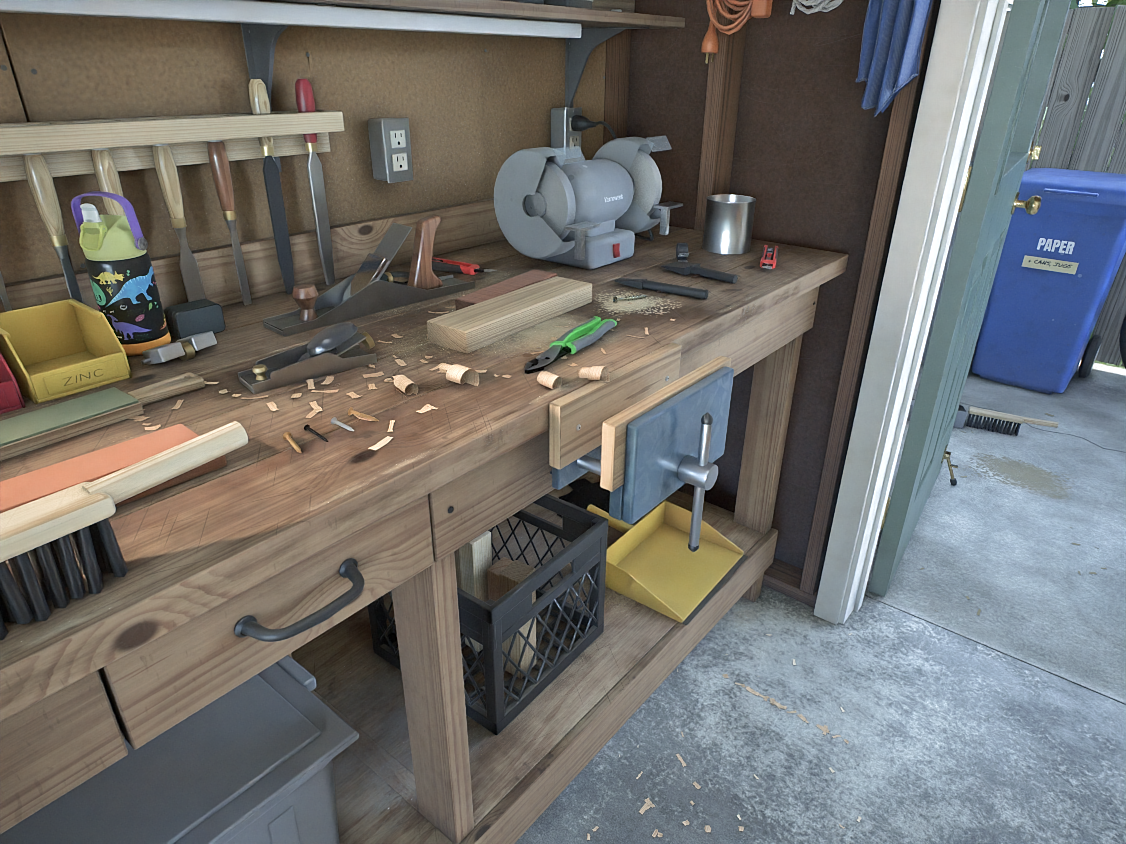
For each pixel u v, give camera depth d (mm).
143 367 931
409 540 791
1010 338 3162
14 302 945
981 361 3277
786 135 1627
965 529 2242
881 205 1469
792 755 1503
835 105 1542
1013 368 3203
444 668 942
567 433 867
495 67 1477
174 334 1022
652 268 1406
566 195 1259
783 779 1452
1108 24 3003
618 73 1782
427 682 973
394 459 725
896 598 1949
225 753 940
